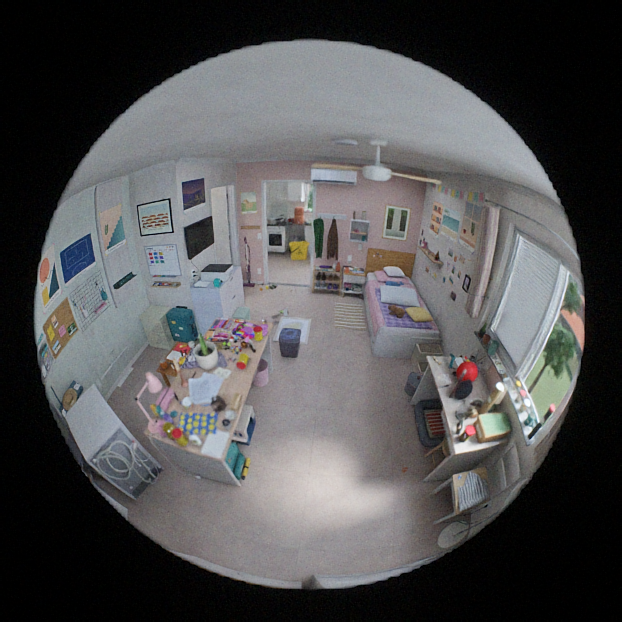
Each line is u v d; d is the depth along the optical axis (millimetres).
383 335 3125
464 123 531
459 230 2623
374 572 885
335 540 1333
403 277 4282
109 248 2191
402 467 1938
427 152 1529
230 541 1236
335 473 1930
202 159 2628
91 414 1213
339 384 2901
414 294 3652
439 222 3241
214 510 1493
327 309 4351
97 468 916
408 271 4580
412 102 518
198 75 282
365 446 2177
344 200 4040
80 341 1847
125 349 2736
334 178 3679
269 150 2614
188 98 452
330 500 1690
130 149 876
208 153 2232
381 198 3932
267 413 2503
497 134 441
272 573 959
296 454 2100
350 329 3854
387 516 1503
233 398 1696
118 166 1251
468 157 1165
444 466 1531
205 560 887
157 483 1571
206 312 3222
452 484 1369
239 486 1732
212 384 1866
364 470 1946
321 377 2994
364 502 1656
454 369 2076
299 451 2131
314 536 1373
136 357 2993
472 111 365
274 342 3538
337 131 1310
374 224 4212
